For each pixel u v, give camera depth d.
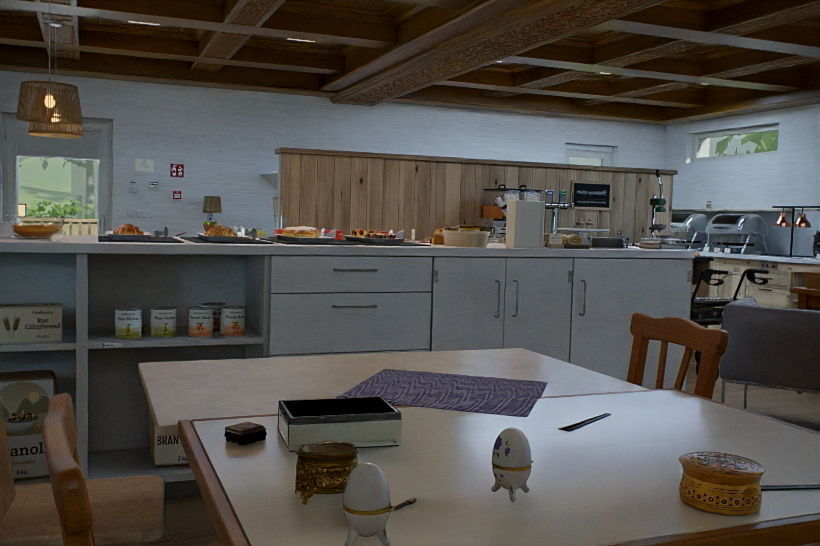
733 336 4.591
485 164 6.658
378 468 0.998
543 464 1.352
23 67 8.186
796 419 4.950
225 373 2.106
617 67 8.001
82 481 0.885
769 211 9.766
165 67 8.723
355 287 3.431
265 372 2.134
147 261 3.528
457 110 10.333
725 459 1.186
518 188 6.787
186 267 3.590
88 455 3.444
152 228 9.074
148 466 3.318
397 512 1.115
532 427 1.592
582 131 11.037
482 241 3.667
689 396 1.920
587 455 1.412
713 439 1.540
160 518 1.880
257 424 1.465
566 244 3.906
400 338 3.524
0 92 8.419
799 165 9.369
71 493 0.878
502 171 6.720
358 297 3.439
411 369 2.233
